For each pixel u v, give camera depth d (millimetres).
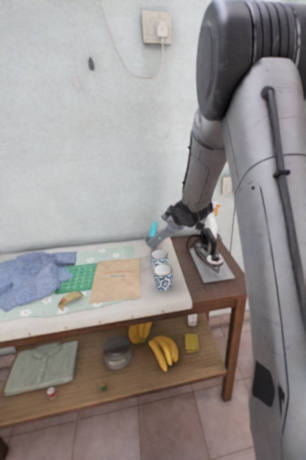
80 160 1093
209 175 504
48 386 1146
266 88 230
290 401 197
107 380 1174
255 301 244
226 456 1131
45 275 977
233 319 1062
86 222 1225
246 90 244
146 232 1327
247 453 1141
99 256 1163
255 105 239
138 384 1159
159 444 1168
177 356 1261
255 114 239
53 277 967
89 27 902
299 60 251
